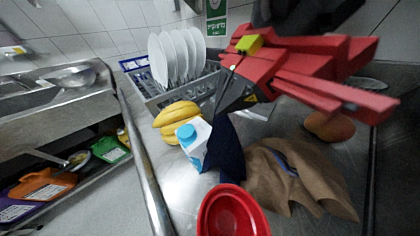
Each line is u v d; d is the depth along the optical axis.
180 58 0.534
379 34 0.271
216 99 0.153
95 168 0.964
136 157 0.260
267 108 0.368
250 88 0.093
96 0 0.814
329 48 0.056
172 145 0.309
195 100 0.474
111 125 1.338
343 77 0.069
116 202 0.907
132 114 0.452
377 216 0.160
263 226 0.112
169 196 0.214
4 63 0.708
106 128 1.318
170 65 0.535
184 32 0.503
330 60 0.060
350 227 0.161
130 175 1.071
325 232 0.160
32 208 0.740
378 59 0.283
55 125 0.585
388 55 0.276
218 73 0.482
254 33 0.095
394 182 0.170
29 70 0.768
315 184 0.138
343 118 0.233
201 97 0.490
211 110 0.418
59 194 0.809
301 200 0.144
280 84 0.083
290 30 0.083
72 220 0.844
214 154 0.149
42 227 0.827
